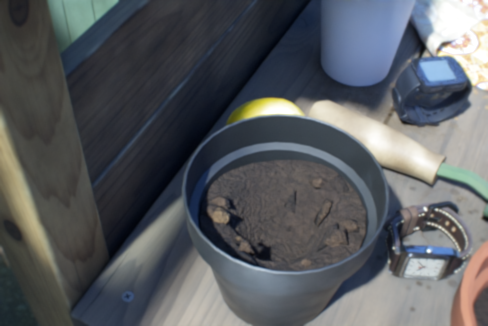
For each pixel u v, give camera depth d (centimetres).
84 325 44.5
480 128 57.8
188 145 55.5
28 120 32.9
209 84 54.7
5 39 29.1
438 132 57.2
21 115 32.2
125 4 40.0
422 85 52.8
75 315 44.6
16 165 33.6
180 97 50.4
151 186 51.6
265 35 63.0
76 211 40.9
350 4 53.2
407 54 64.2
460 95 56.7
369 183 41.4
